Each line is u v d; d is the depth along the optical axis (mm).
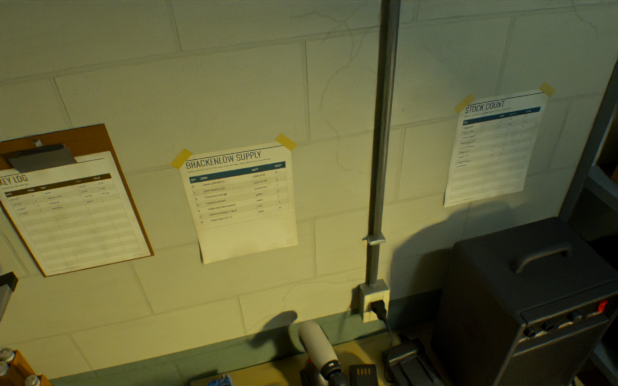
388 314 1260
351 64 757
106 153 737
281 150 827
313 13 687
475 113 889
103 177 763
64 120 690
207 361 1180
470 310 979
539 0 768
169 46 663
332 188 918
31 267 847
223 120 760
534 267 917
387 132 833
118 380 1136
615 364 1091
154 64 674
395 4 686
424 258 1142
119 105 699
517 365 927
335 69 755
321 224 974
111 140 732
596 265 910
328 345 1022
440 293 1261
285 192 891
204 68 697
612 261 1200
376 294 1110
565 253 927
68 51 630
